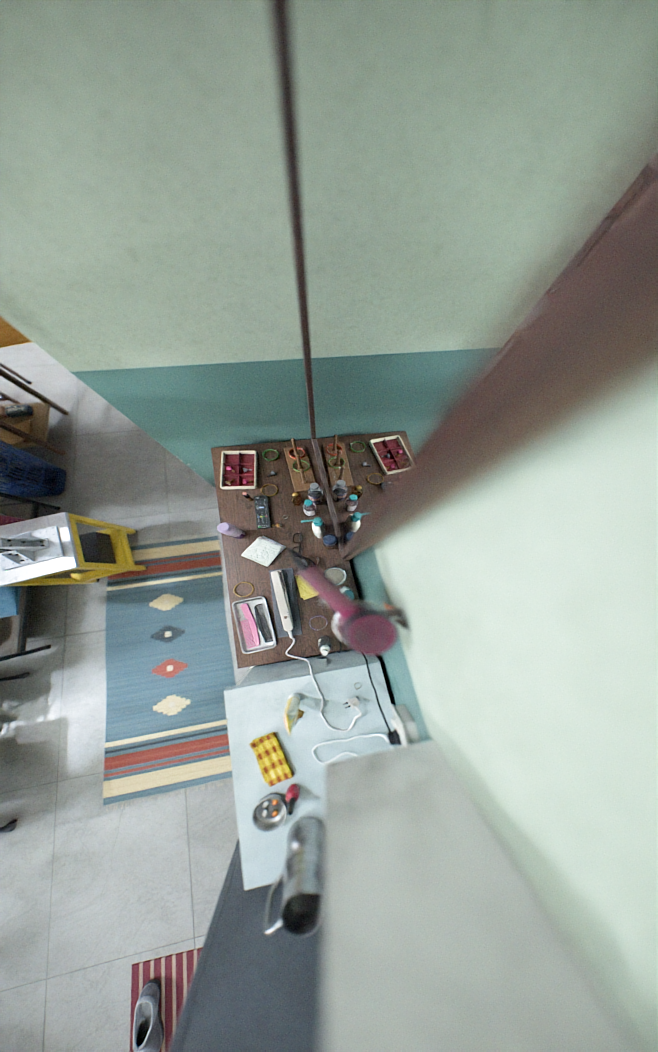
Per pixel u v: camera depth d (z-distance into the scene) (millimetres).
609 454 98
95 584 1541
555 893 193
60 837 1201
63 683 1382
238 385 753
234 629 850
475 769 286
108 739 1320
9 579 1091
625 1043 149
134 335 570
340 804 328
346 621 402
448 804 308
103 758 1298
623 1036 151
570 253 57
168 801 1264
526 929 198
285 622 828
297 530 965
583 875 160
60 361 604
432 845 266
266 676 757
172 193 377
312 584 409
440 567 259
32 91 290
